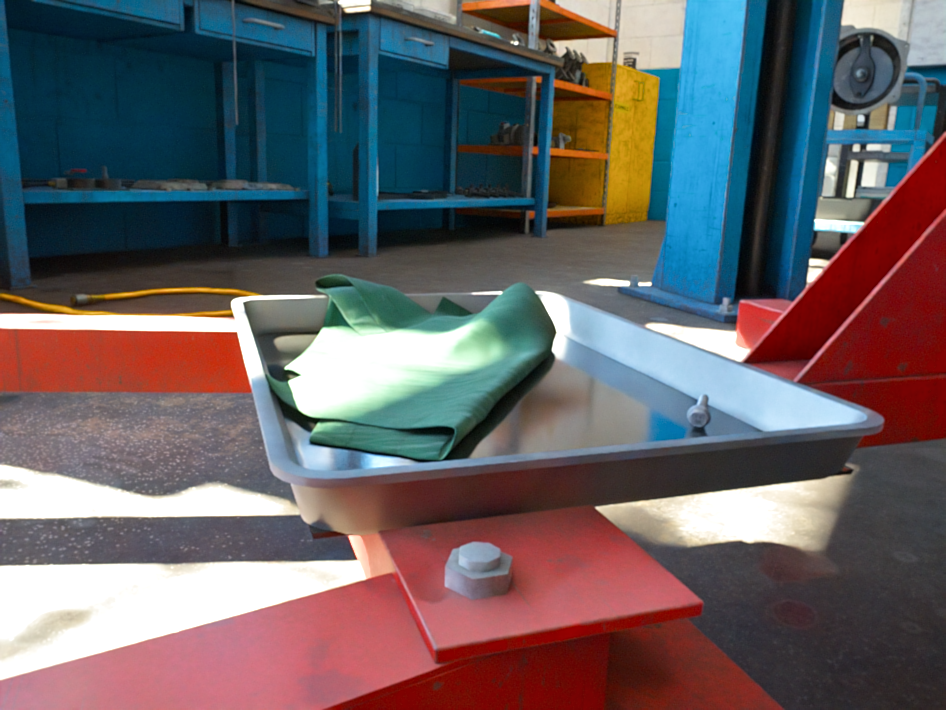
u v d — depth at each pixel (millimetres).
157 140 2875
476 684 252
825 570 680
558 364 611
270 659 243
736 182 1909
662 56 5762
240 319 591
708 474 370
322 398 485
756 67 1855
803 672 537
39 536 690
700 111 1978
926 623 603
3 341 697
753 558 696
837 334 601
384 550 308
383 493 314
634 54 5386
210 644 250
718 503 812
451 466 314
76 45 2572
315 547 688
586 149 4920
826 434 375
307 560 665
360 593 283
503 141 4337
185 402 1087
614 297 2159
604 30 4702
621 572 292
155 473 838
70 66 2566
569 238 4079
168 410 1049
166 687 229
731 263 1958
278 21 2510
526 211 4225
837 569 682
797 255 2030
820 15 1902
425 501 323
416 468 310
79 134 2625
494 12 4386
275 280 2250
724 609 612
